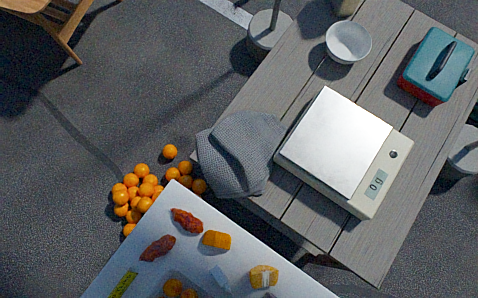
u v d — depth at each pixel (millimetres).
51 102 1710
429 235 1580
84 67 1772
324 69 997
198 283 818
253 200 880
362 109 881
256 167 856
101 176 1610
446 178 1642
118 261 826
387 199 892
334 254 847
